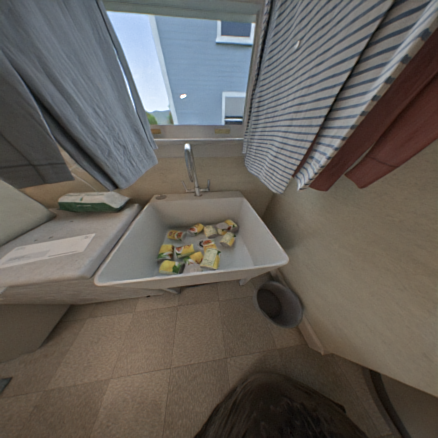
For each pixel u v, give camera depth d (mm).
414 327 313
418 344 309
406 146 164
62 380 593
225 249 706
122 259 414
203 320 781
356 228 412
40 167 134
